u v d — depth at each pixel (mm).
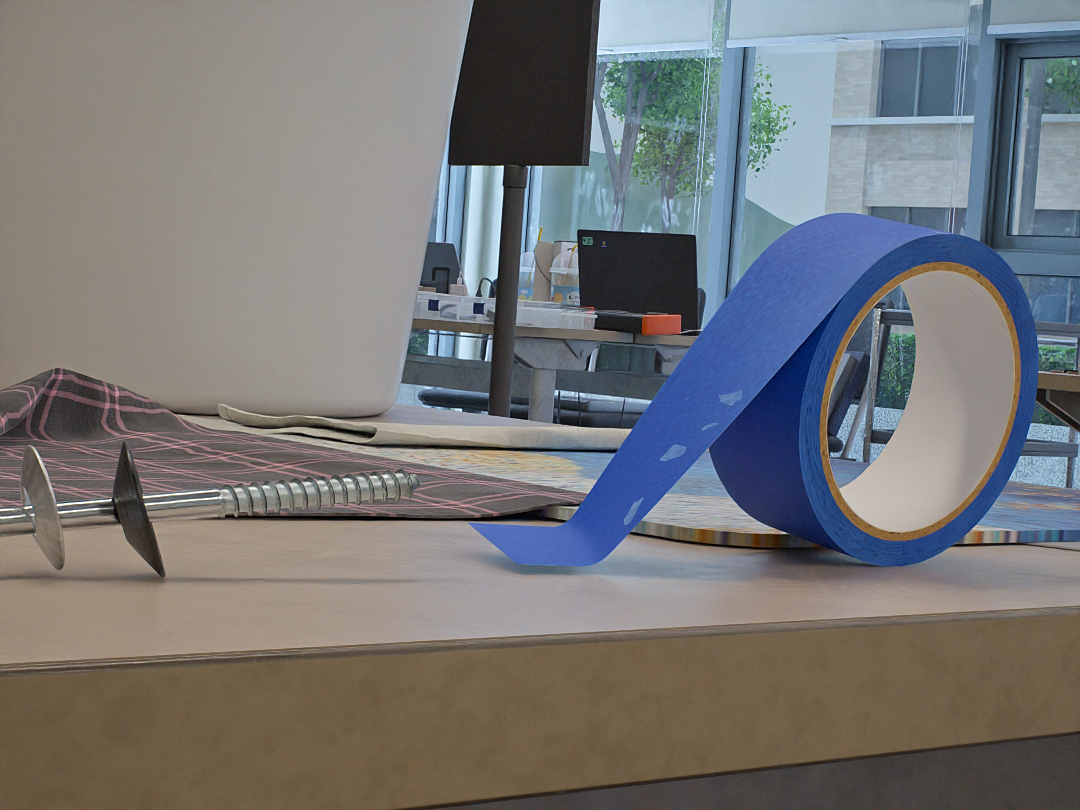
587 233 6098
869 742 403
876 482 519
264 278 867
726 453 489
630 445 474
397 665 333
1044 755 480
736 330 478
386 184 900
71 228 847
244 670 315
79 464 593
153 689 306
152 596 365
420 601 382
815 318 465
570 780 357
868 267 469
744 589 431
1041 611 434
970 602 436
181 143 845
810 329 463
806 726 392
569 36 2534
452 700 340
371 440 704
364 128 883
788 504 481
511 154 2602
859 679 400
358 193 887
